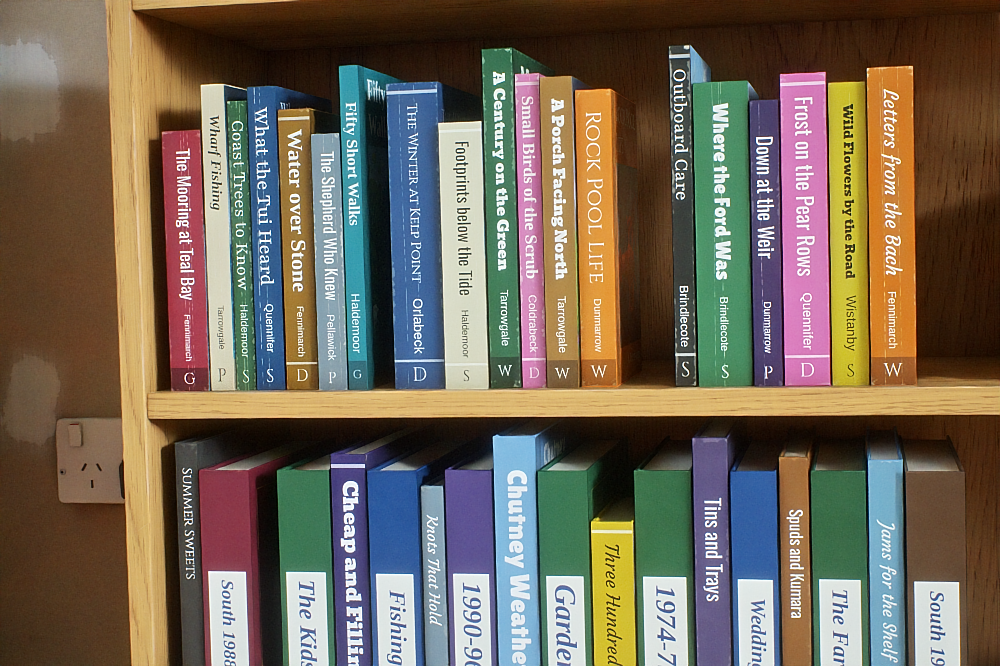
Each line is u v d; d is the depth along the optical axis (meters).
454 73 1.386
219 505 1.182
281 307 1.167
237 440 1.262
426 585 1.159
